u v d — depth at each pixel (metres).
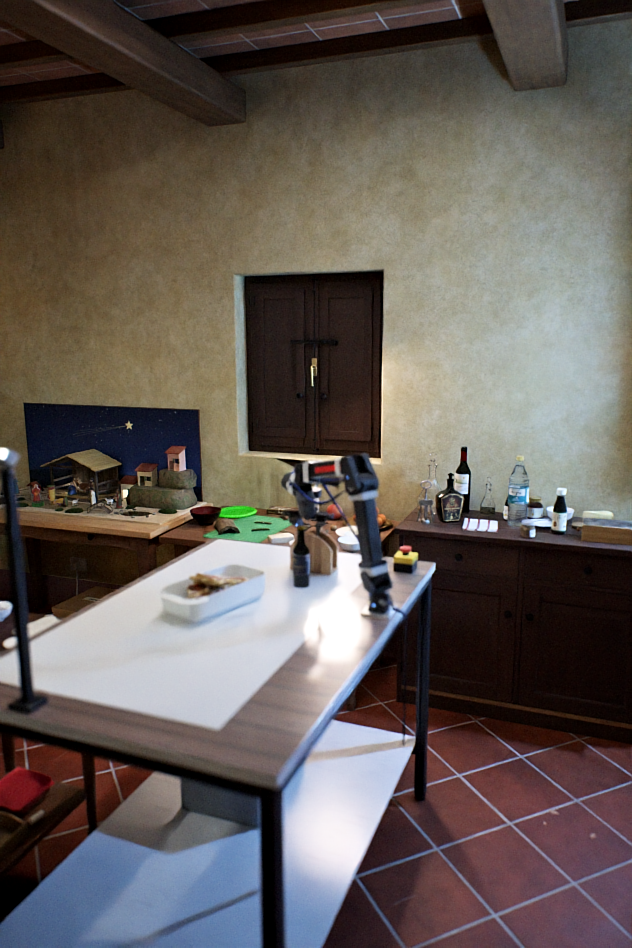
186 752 1.448
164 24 2.975
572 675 3.127
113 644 1.935
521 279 3.322
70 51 2.699
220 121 3.612
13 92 3.786
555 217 3.225
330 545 2.496
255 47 3.274
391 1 2.660
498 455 3.506
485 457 3.530
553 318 3.305
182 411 4.039
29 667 1.615
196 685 1.711
